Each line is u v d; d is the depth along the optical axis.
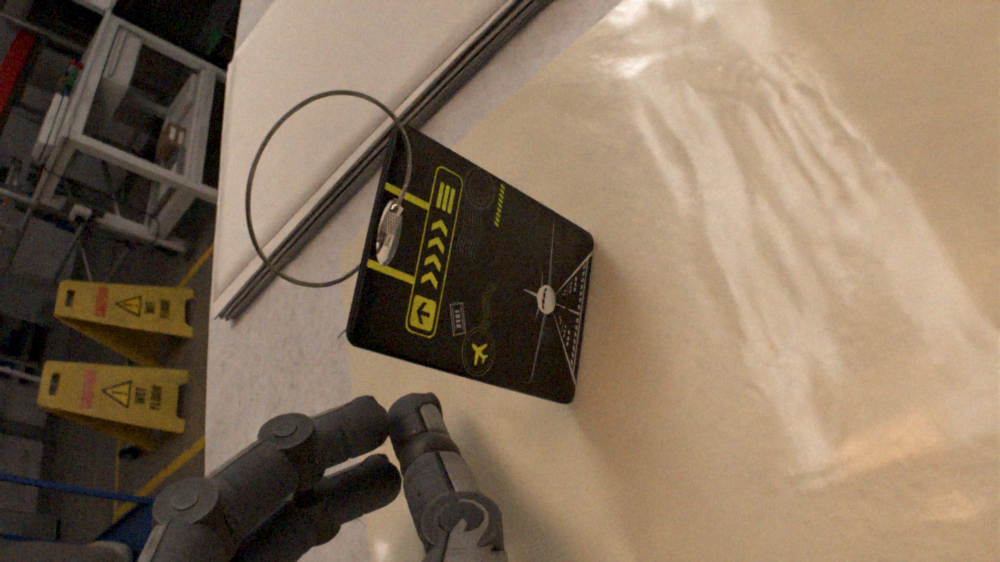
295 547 0.172
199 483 0.154
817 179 0.158
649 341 0.180
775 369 0.152
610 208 0.204
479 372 0.164
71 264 5.409
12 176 12.547
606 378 0.186
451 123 0.282
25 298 5.192
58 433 4.534
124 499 2.210
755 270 0.164
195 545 0.137
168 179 2.813
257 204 0.375
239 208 0.395
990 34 0.132
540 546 0.184
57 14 3.707
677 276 0.180
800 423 0.143
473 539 0.147
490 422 0.213
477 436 0.215
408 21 0.313
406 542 0.223
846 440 0.135
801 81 0.167
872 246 0.143
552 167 0.228
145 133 4.478
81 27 3.833
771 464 0.145
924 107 0.140
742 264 0.167
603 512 0.173
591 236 0.203
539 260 0.183
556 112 0.235
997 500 0.108
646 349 0.180
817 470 0.137
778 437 0.146
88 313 2.650
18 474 4.187
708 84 0.191
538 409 0.200
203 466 2.417
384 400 0.255
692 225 0.181
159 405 2.636
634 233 0.195
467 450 0.216
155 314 2.836
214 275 0.430
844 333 0.143
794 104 0.167
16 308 5.267
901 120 0.142
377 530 0.235
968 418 0.117
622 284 0.192
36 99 3.965
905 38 0.148
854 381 0.138
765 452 0.147
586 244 0.200
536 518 0.188
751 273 0.164
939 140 0.135
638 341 0.182
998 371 0.114
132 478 2.989
